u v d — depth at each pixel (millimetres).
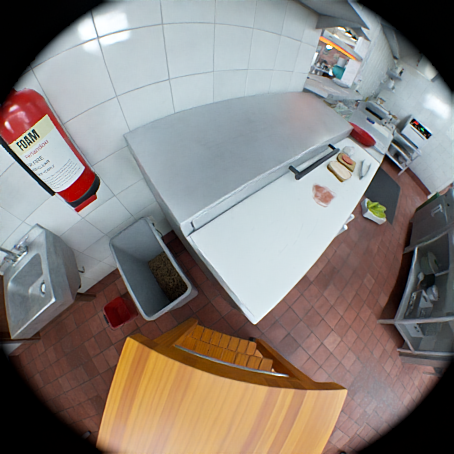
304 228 460
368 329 1058
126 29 190
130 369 244
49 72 144
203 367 283
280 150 491
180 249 1335
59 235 516
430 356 529
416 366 755
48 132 198
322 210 499
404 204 1927
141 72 333
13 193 250
